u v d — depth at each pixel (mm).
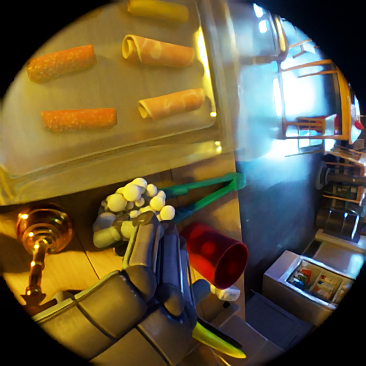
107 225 182
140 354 62
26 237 157
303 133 2285
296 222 2664
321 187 3023
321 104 2591
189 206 305
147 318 70
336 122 2431
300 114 2152
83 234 224
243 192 1693
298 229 2784
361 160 1501
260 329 1655
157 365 69
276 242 2351
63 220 197
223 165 349
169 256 108
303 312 1814
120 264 261
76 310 58
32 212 179
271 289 2177
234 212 396
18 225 173
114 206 183
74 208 212
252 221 1880
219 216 369
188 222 323
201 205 300
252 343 343
